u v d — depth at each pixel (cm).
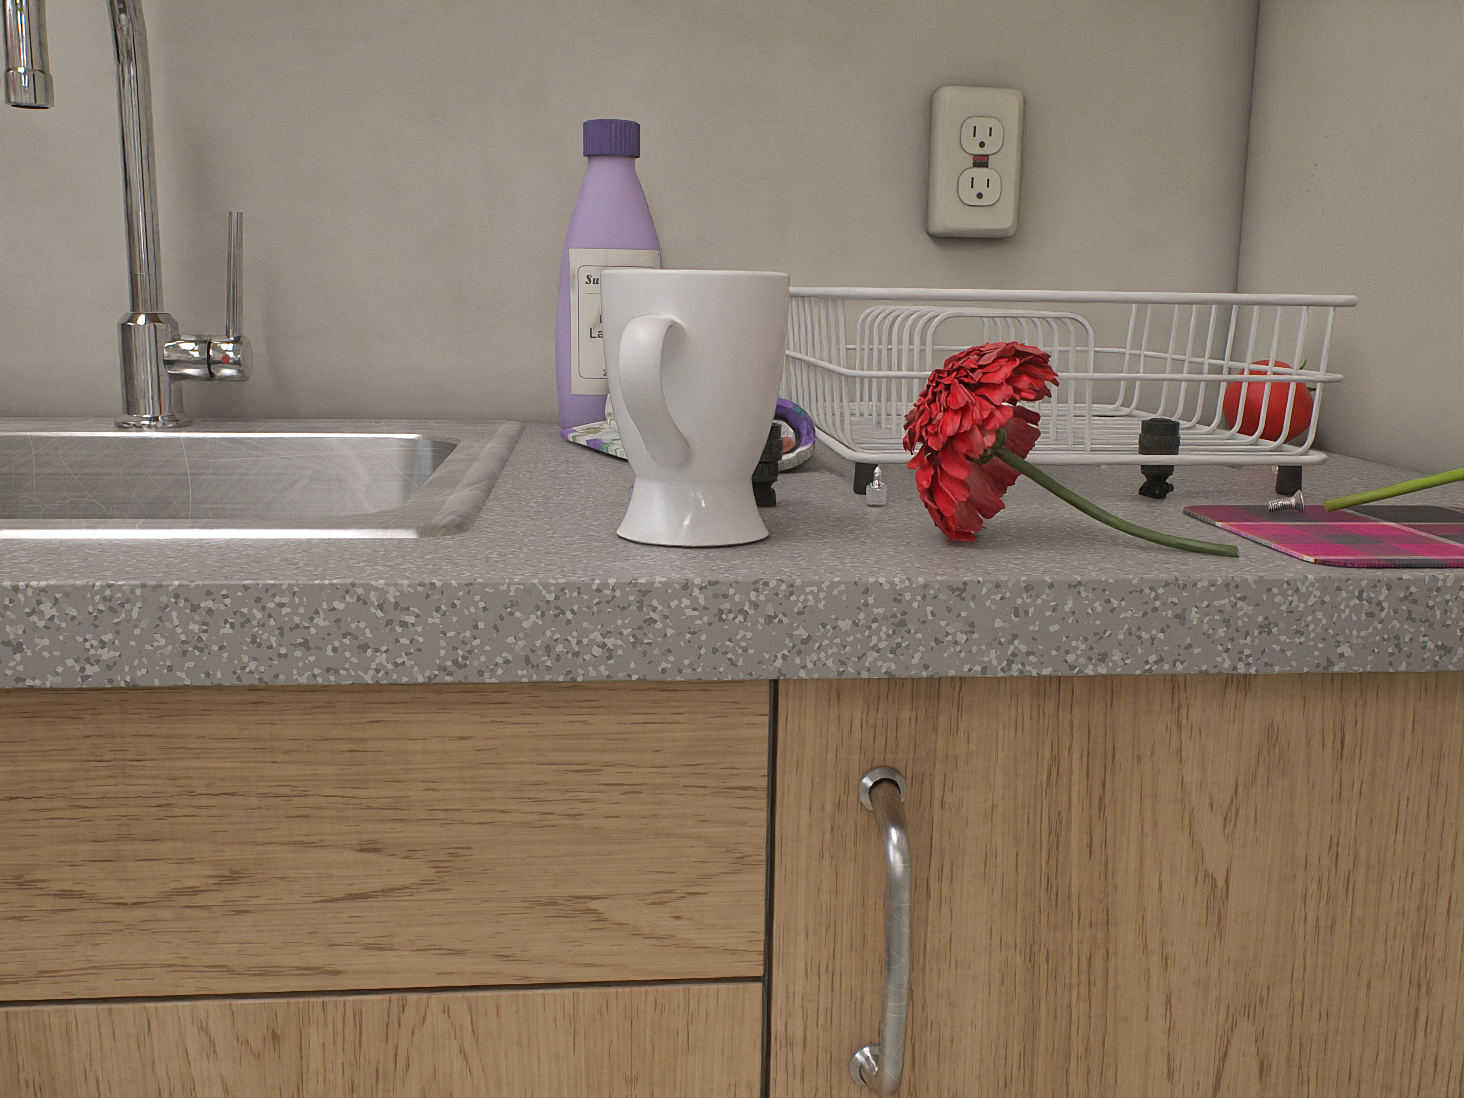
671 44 108.7
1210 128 114.0
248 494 99.5
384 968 58.7
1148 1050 62.9
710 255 111.9
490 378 112.0
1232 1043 63.3
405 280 110.0
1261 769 60.9
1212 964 62.4
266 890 57.6
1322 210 102.6
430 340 111.0
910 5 109.9
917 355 78.1
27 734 55.5
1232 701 60.2
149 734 55.9
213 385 110.0
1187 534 64.5
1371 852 62.2
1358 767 61.4
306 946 58.2
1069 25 111.4
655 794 58.5
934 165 110.4
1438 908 63.0
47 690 55.2
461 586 52.0
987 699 59.1
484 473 78.6
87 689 55.4
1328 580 55.4
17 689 55.1
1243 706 60.3
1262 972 62.8
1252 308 113.6
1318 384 77.3
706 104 109.8
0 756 55.5
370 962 58.6
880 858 60.0
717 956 60.0
